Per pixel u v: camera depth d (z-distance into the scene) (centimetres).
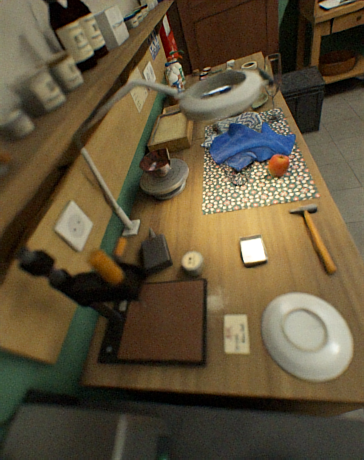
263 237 59.1
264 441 35.7
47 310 43.0
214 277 56.0
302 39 245.2
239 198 70.2
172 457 37.6
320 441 34.0
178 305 52.2
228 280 54.4
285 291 49.0
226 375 42.6
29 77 35.3
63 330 45.8
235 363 43.3
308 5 201.7
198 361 44.1
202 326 48.0
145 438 31.5
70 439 28.0
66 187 51.7
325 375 37.9
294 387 38.7
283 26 244.2
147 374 46.6
